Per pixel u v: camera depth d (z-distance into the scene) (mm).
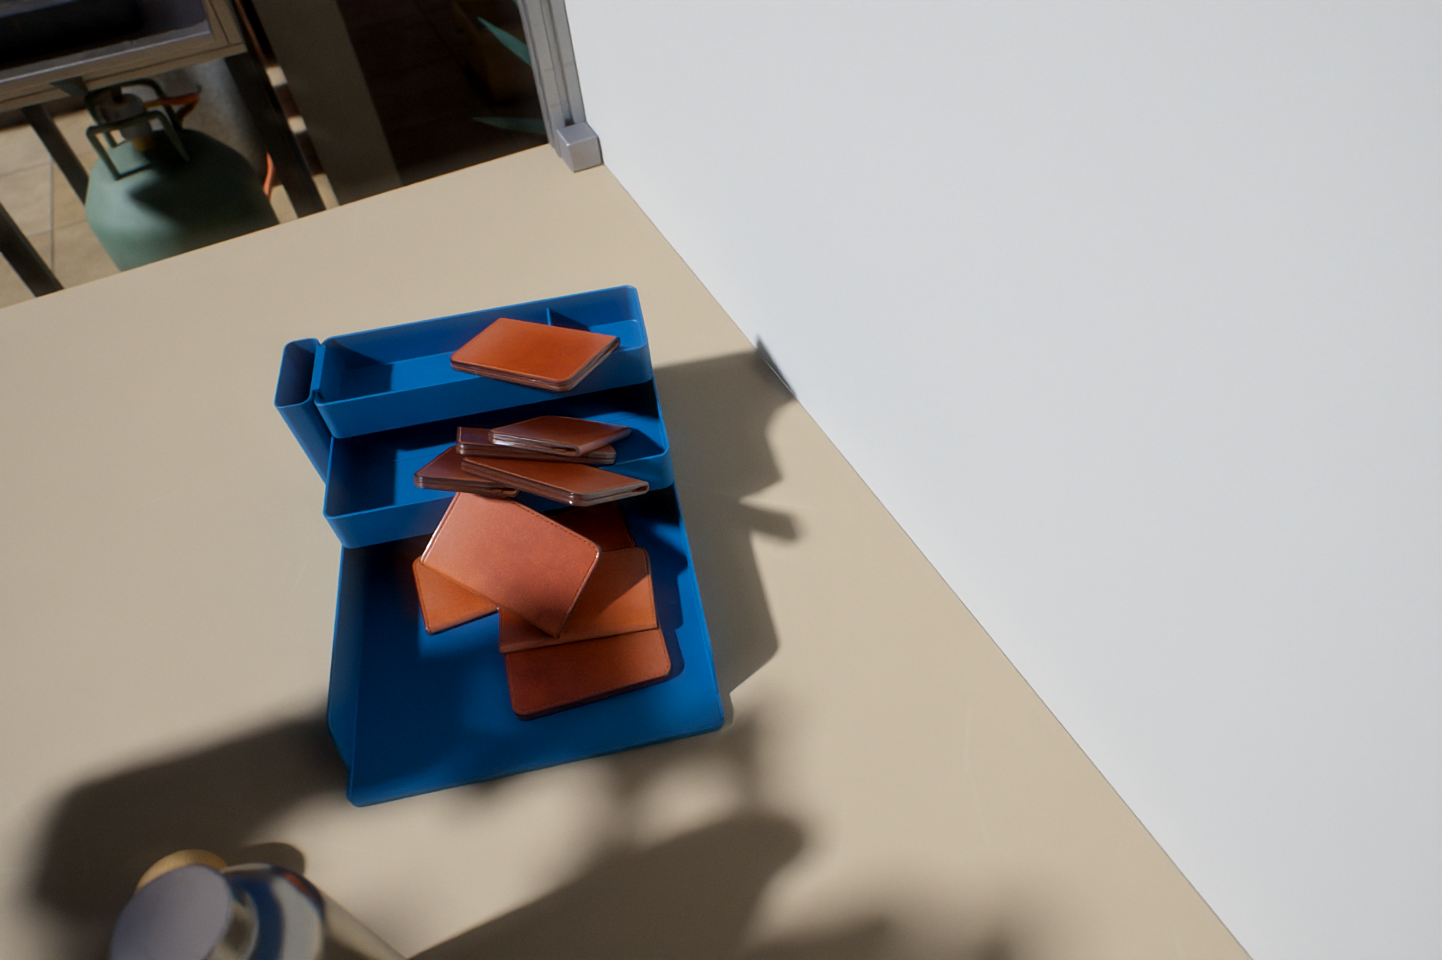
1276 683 397
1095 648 517
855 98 524
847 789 565
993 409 519
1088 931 505
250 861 552
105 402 831
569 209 1000
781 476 735
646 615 629
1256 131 306
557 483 572
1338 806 391
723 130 712
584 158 1042
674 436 769
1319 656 369
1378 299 290
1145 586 455
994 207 449
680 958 507
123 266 1676
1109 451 440
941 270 512
